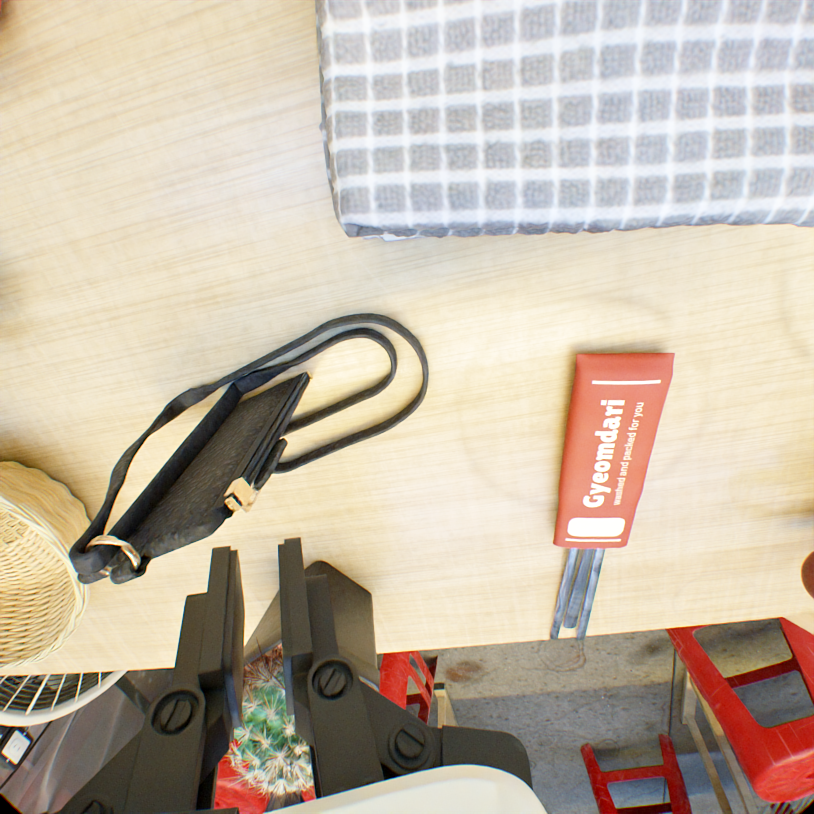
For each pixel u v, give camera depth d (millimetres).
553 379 245
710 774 1451
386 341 235
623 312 225
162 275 232
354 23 132
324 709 99
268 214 215
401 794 75
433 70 135
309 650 108
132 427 278
